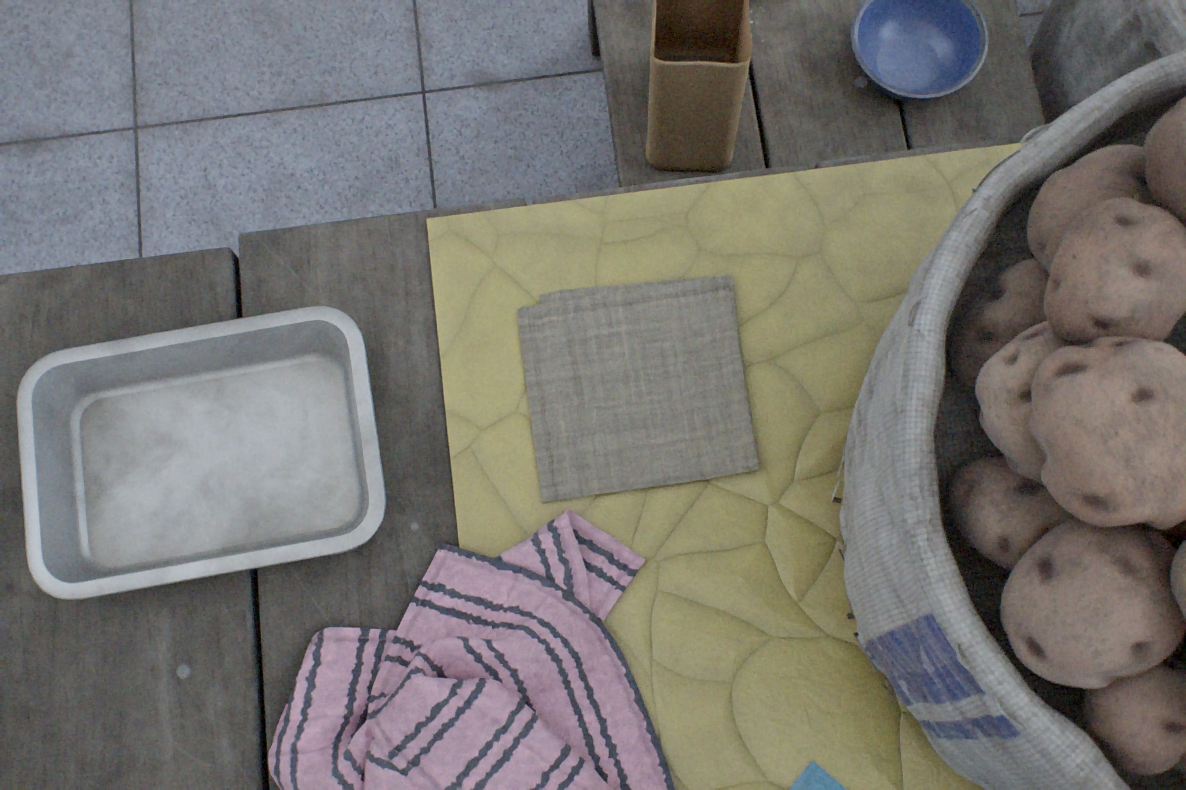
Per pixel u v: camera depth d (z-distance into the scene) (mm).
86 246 1745
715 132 1125
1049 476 524
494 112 1782
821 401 833
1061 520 570
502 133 1773
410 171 1762
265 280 868
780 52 1237
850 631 795
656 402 832
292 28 1825
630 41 1245
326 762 761
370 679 793
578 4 1823
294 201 1755
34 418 806
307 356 849
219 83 1805
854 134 1213
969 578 626
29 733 793
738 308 852
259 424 839
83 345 859
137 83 1808
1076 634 520
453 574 801
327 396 843
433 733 746
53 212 1759
